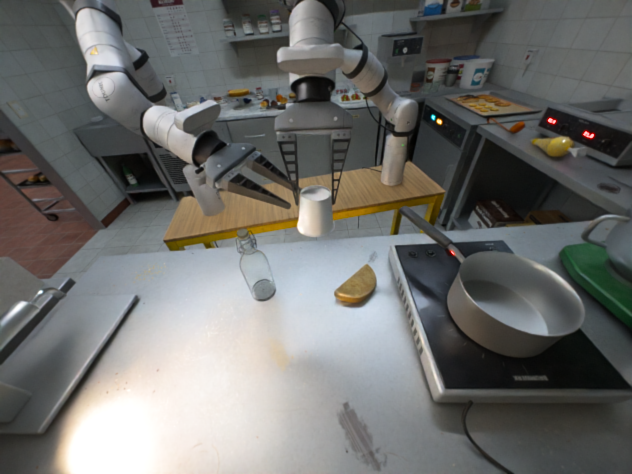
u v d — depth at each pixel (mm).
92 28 414
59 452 444
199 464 415
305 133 390
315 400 471
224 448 428
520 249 717
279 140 387
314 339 562
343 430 433
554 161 1090
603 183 933
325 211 401
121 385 522
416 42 1953
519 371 423
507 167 1725
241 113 2227
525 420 423
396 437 420
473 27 2330
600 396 396
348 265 725
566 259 640
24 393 486
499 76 2185
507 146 1291
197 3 2206
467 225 1836
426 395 462
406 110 834
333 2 346
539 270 473
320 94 361
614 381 401
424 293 555
